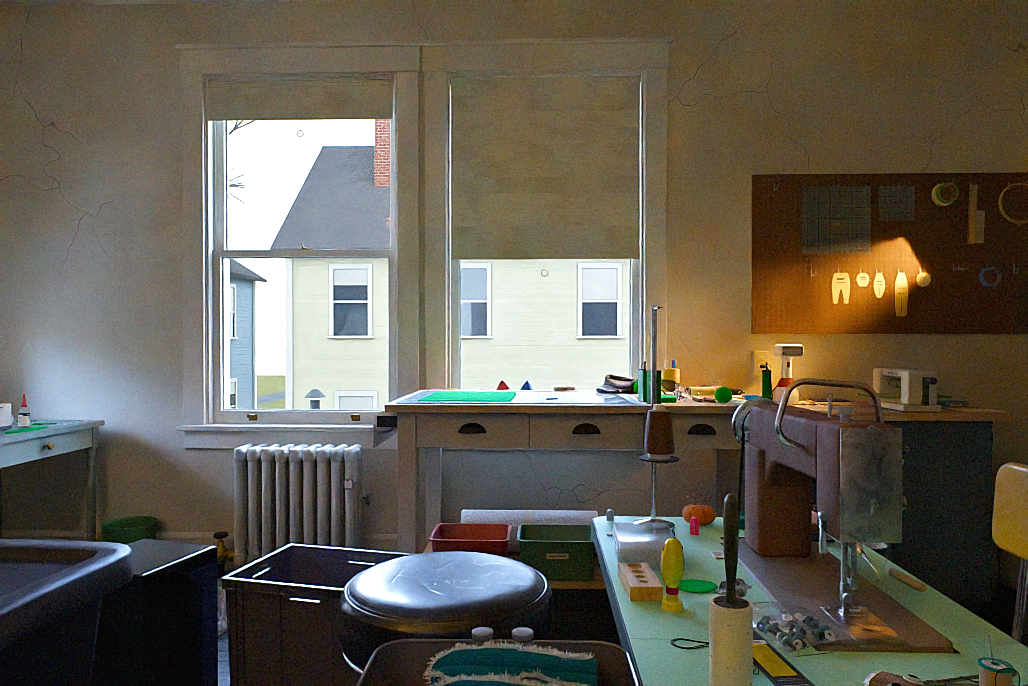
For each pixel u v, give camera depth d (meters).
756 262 3.356
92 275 3.495
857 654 0.882
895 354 3.359
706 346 3.391
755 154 3.372
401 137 3.414
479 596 1.058
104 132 3.485
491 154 3.418
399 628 0.994
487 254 3.417
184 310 3.462
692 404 2.598
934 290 3.327
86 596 0.890
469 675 0.802
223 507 3.485
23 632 0.791
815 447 1.025
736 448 2.599
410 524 2.645
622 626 0.983
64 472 3.512
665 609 1.027
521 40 3.366
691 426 2.604
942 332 3.328
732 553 0.764
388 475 3.453
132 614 1.969
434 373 3.421
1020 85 3.324
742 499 3.393
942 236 3.323
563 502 3.424
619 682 0.850
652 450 1.399
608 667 0.861
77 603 0.874
